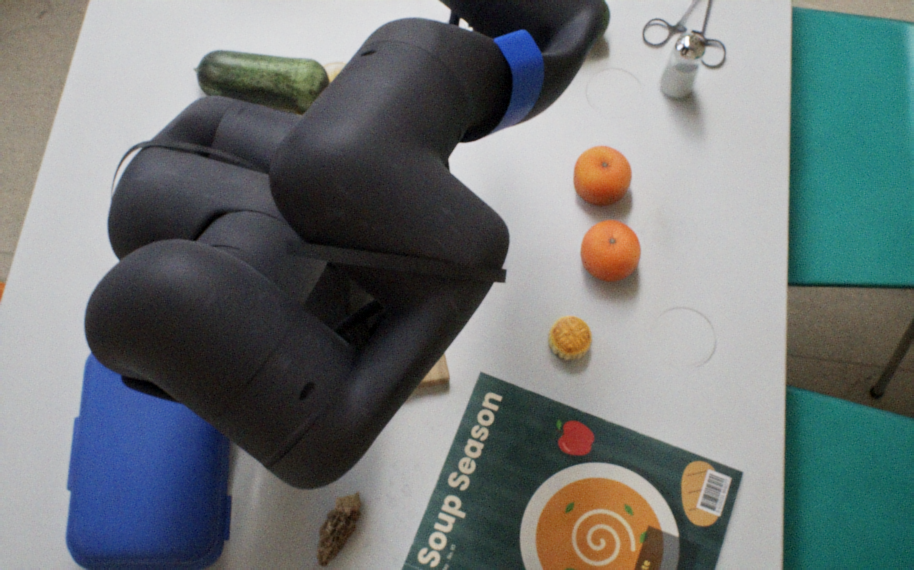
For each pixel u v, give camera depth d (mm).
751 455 1164
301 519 1125
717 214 1265
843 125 1638
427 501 1136
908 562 1407
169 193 813
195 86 1304
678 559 1119
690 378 1193
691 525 1132
